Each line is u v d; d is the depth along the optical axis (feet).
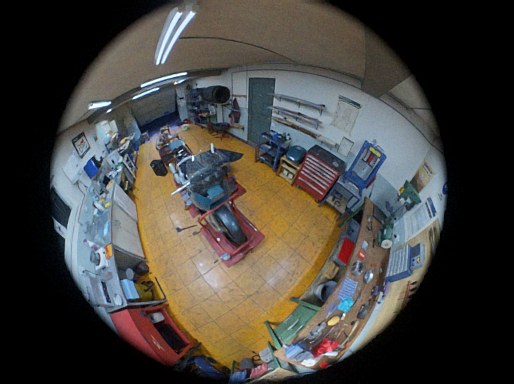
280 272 4.581
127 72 1.492
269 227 6.279
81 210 1.564
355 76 2.437
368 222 3.111
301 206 7.210
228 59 4.744
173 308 2.771
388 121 2.324
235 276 4.463
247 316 3.044
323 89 4.282
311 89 4.798
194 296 3.515
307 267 4.618
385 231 2.231
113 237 2.503
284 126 7.851
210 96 9.167
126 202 5.141
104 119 4.934
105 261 1.457
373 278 1.562
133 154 10.174
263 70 5.984
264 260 5.039
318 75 3.860
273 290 3.965
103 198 3.316
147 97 10.340
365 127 3.625
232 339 2.048
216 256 5.095
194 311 2.939
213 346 1.584
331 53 1.613
